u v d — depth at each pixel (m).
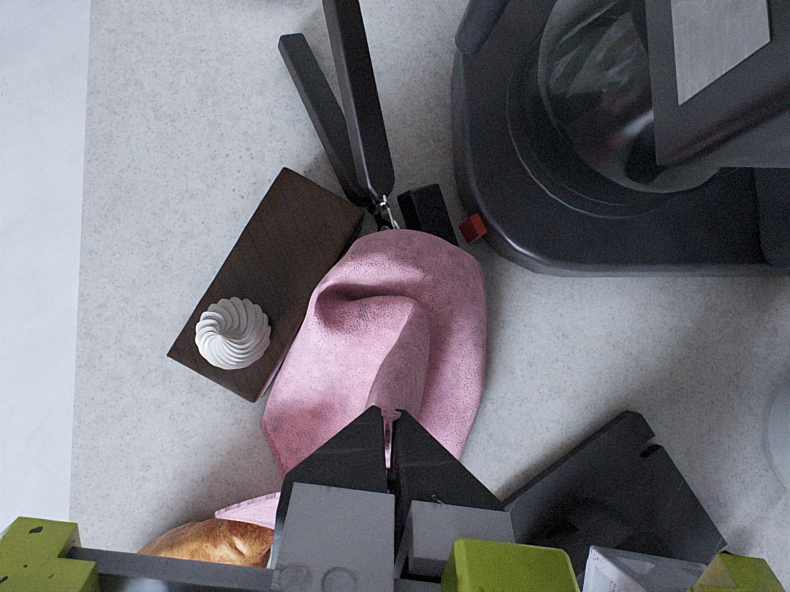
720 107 0.105
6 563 0.102
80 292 0.313
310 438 0.314
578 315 0.345
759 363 0.356
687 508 0.330
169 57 0.333
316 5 0.347
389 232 0.297
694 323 0.354
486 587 0.093
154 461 0.308
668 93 0.122
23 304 1.151
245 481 0.312
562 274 0.329
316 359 0.282
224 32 0.339
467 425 0.315
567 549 0.287
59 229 1.176
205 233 0.324
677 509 0.329
